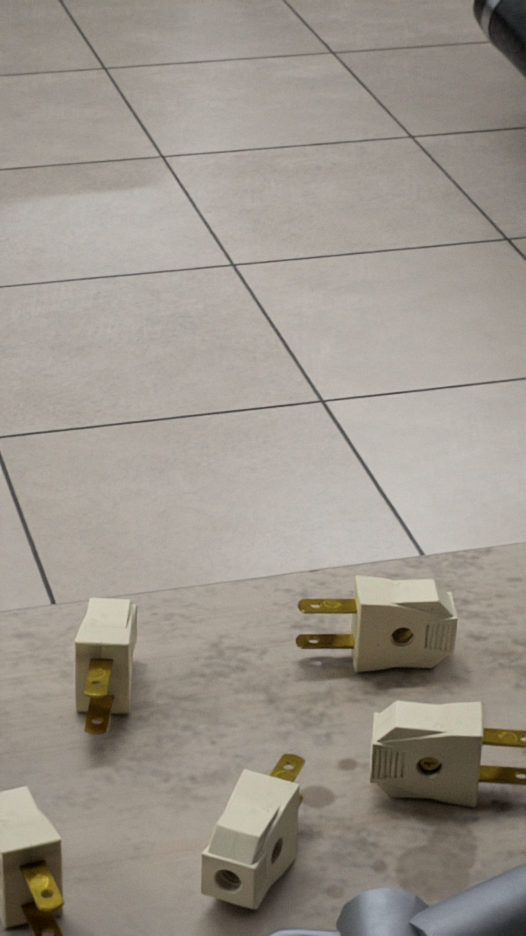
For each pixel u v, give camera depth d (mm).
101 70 3591
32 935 520
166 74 3583
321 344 2730
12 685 608
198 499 2389
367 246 2998
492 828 560
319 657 625
